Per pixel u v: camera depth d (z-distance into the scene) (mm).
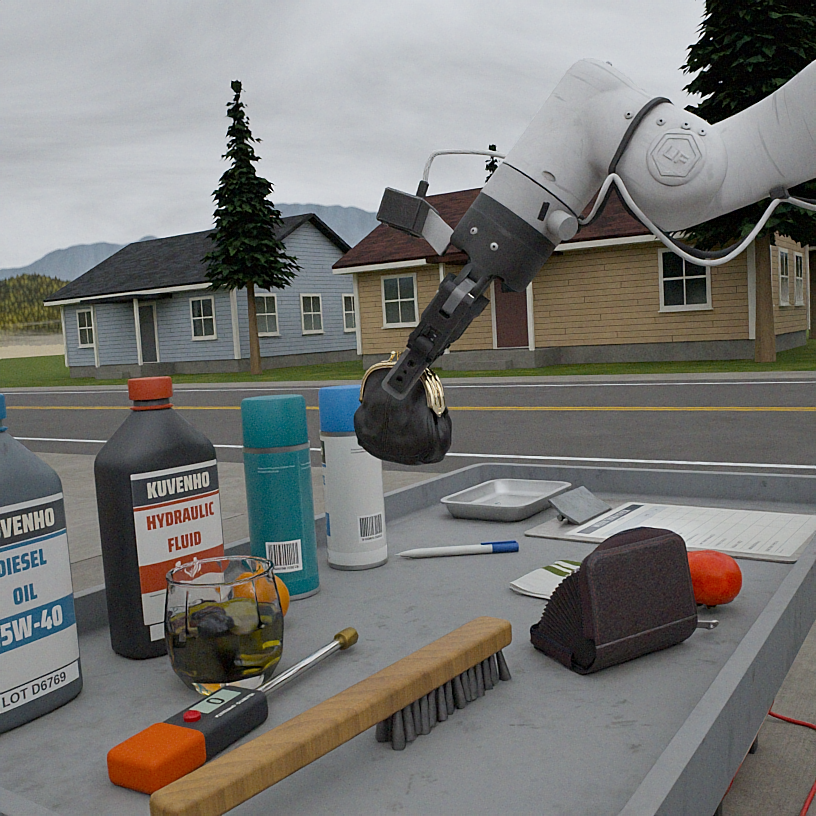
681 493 1199
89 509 5737
